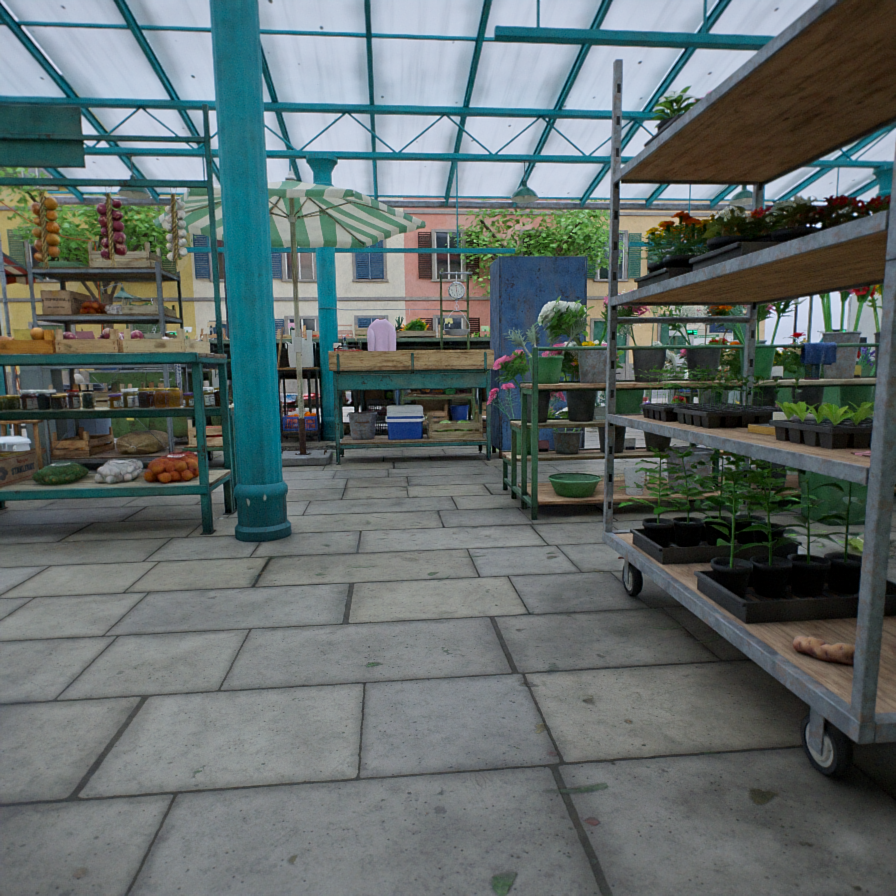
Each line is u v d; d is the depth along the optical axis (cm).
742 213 168.2
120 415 373.9
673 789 127.0
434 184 947.7
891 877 104.6
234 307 302.5
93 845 114.1
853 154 862.0
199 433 323.1
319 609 224.7
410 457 603.4
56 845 114.2
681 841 113.1
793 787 127.1
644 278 208.9
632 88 722.2
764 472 214.6
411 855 110.7
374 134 720.9
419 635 201.7
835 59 136.9
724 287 188.8
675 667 178.1
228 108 288.8
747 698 161.1
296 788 128.9
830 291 195.5
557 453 424.8
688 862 108.3
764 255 136.0
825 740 128.6
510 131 806.0
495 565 271.8
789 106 161.6
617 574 257.9
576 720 152.2
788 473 487.7
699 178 223.2
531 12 597.7
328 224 616.5
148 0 568.8
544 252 2168.6
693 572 196.1
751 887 103.0
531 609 222.0
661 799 124.1
